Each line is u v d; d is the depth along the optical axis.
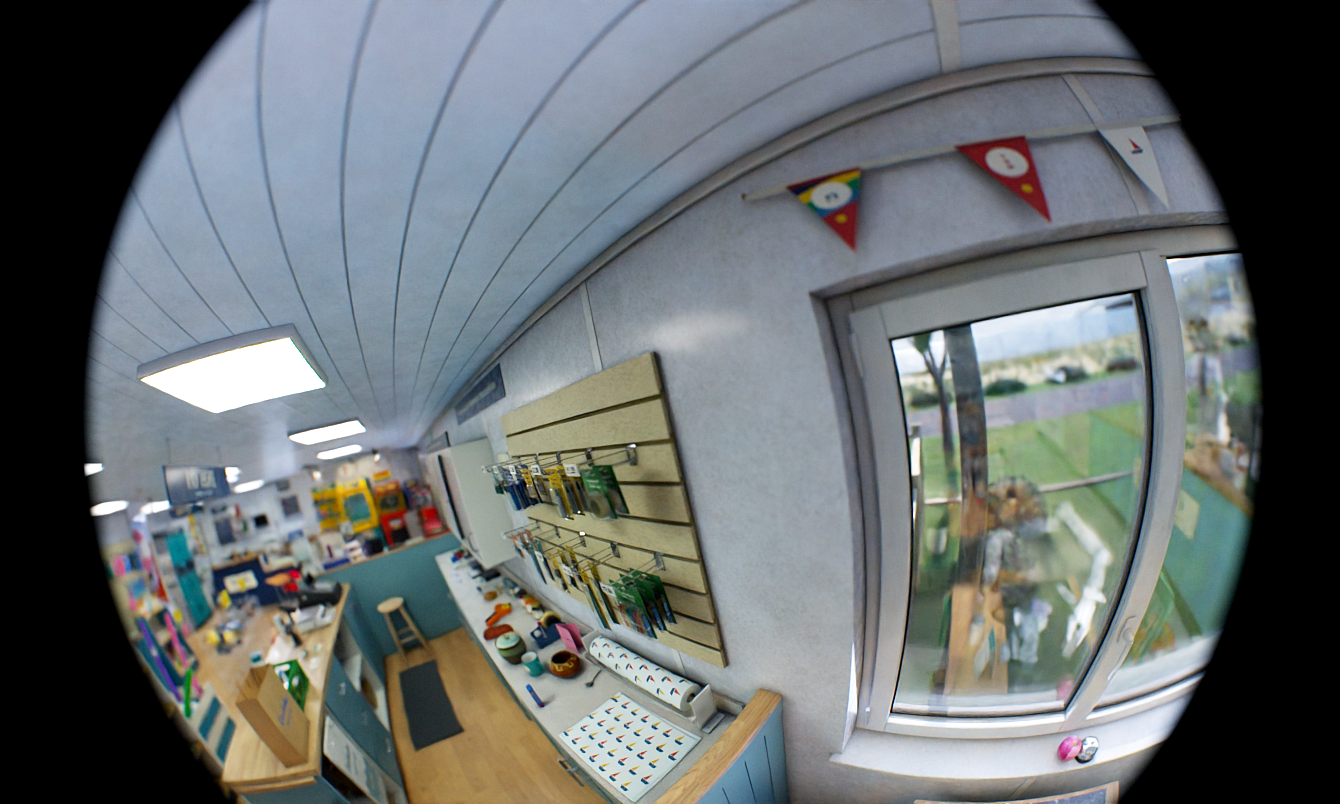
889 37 0.177
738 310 0.581
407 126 0.218
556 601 1.553
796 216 0.468
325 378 0.791
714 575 0.740
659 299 0.699
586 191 0.512
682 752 0.653
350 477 5.352
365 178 0.253
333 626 1.209
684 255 0.633
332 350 0.676
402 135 0.226
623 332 0.794
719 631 0.761
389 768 0.655
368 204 0.303
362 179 0.251
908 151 0.315
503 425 1.435
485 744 1.237
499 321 1.048
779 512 0.598
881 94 0.294
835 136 0.380
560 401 1.017
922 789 0.344
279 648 0.736
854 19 0.164
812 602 0.573
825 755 0.575
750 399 0.600
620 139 0.395
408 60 0.130
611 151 0.419
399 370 1.143
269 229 0.191
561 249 0.705
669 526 0.781
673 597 0.829
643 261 0.709
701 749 0.657
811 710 0.599
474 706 1.596
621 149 0.420
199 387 0.255
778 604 0.630
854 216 0.372
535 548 1.335
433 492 5.471
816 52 0.235
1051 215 0.195
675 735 0.727
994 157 0.217
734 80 0.298
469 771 0.972
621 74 0.266
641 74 0.272
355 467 5.469
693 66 0.271
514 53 0.189
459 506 1.921
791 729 0.649
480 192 0.413
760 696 0.668
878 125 0.328
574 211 0.566
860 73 0.261
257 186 0.117
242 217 0.128
